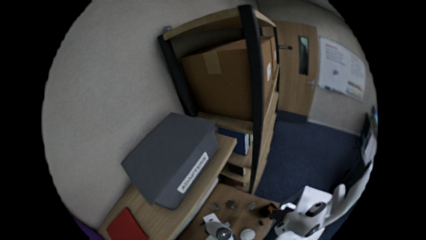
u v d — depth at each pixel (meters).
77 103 0.153
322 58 1.135
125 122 0.295
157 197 0.175
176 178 0.229
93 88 0.190
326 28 0.672
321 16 0.556
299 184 1.283
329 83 1.295
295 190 1.244
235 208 0.717
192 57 0.341
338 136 1.465
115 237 0.127
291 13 0.960
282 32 1.249
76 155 0.153
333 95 1.353
